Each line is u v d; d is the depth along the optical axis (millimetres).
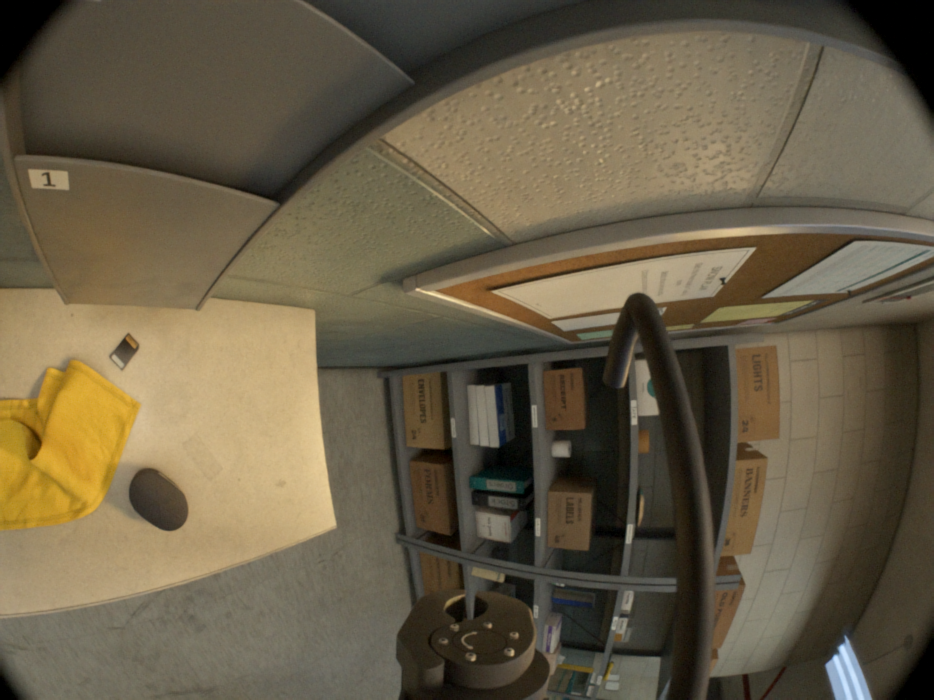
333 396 1434
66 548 84
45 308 93
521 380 1742
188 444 227
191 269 109
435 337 743
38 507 68
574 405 1233
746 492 797
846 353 687
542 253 226
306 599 1112
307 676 959
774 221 122
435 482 1589
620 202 165
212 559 221
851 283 176
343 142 66
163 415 207
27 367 78
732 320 572
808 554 735
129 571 137
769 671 964
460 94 86
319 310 386
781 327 773
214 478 245
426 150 120
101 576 108
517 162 132
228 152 58
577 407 1226
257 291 273
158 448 198
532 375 1224
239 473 271
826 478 743
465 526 1432
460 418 1467
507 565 1292
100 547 119
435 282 282
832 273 168
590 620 1474
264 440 304
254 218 87
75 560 89
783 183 93
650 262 238
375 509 1583
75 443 116
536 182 150
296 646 981
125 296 107
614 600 1405
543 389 1304
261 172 72
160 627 510
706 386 1151
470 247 242
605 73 68
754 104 52
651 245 204
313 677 983
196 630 632
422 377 1619
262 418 305
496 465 1765
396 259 254
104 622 317
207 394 250
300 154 69
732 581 725
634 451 1007
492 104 92
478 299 370
